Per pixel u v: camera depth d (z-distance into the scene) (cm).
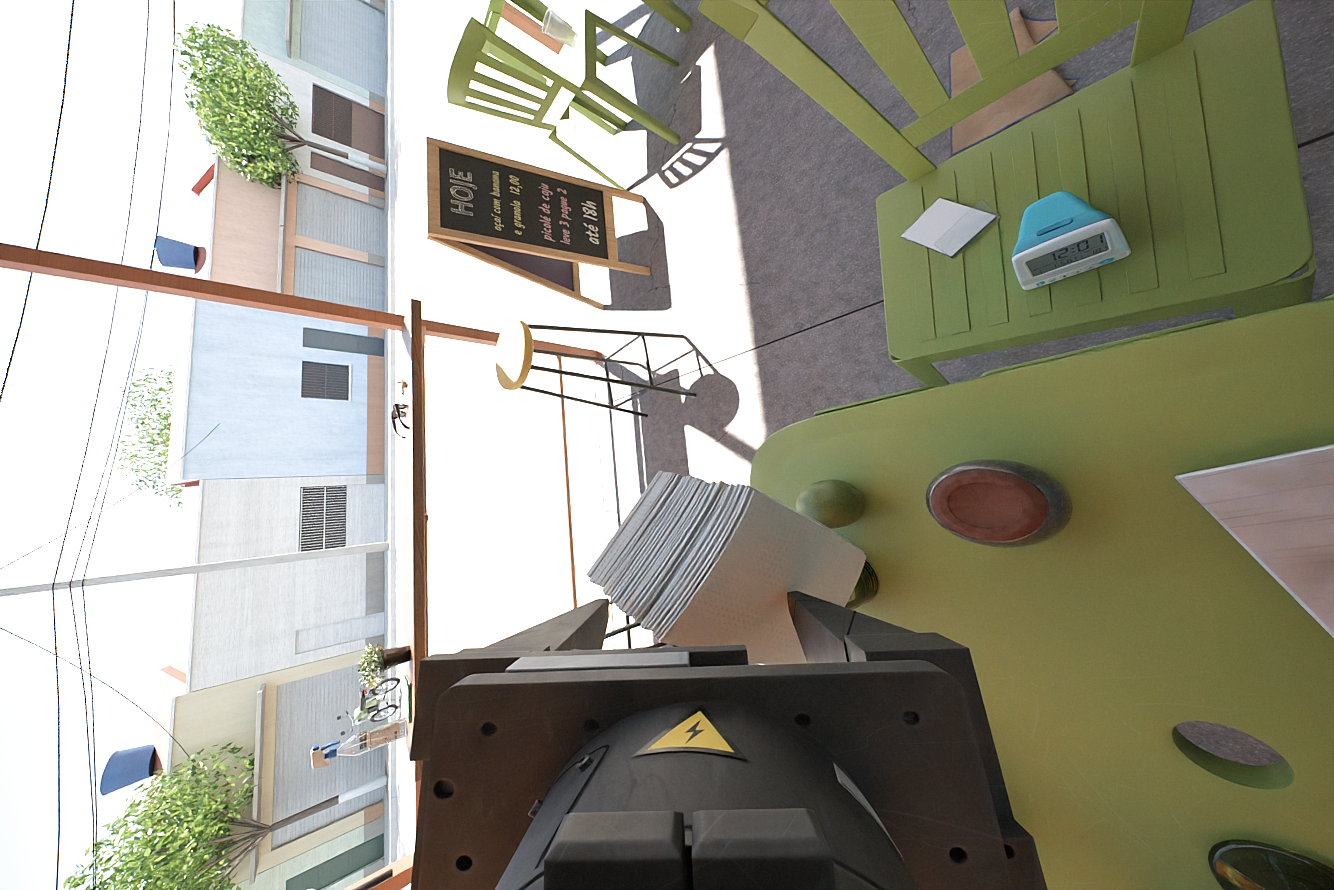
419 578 134.6
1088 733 28.9
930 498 31.2
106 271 124.3
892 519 39.4
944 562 35.9
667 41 185.7
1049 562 30.6
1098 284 47.4
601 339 231.1
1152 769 26.6
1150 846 26.6
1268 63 38.8
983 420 33.9
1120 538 27.8
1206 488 24.0
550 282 200.7
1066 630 29.8
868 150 113.0
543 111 166.3
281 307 149.7
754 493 17.2
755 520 16.9
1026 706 31.5
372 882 125.7
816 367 124.8
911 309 63.2
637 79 204.9
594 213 186.3
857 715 7.5
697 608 15.6
